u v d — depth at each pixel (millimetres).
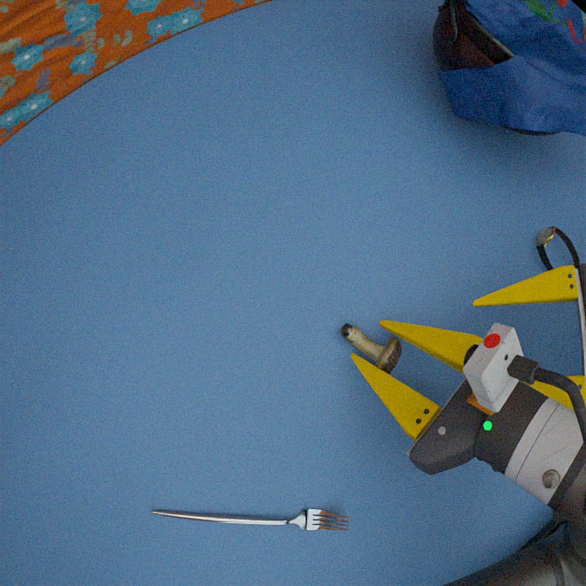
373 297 377
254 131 395
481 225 387
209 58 407
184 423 363
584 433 152
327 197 387
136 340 370
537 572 189
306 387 368
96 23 318
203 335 372
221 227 383
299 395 367
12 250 379
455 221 387
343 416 365
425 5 429
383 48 413
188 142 393
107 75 405
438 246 383
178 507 354
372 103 401
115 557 347
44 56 315
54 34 294
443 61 333
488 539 352
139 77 404
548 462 191
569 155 403
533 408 214
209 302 375
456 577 347
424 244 383
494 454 226
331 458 361
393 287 378
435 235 385
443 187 391
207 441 362
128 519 352
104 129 395
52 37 296
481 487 358
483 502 357
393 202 388
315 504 356
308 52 409
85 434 360
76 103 400
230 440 362
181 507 354
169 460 359
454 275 381
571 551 180
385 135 396
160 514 348
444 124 400
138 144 392
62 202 385
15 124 382
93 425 361
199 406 365
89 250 379
